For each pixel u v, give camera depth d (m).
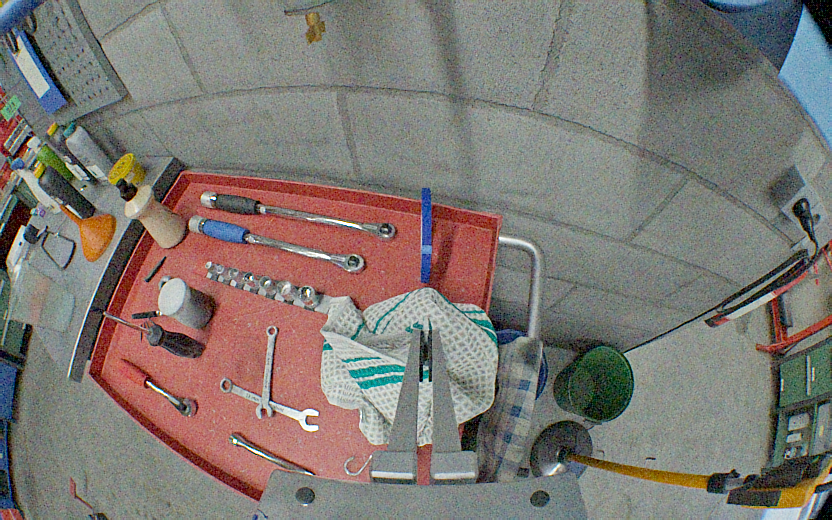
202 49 0.291
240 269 0.448
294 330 0.401
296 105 0.381
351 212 0.481
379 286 0.423
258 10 0.238
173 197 0.514
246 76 0.337
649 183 0.313
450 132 0.368
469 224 0.456
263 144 0.476
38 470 0.709
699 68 0.145
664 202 0.330
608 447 0.918
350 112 0.378
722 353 0.985
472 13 0.213
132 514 0.782
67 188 0.396
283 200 0.503
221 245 0.471
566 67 0.232
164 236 0.442
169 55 0.296
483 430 0.368
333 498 0.073
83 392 1.079
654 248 0.425
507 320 0.963
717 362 0.972
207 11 0.232
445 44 0.254
